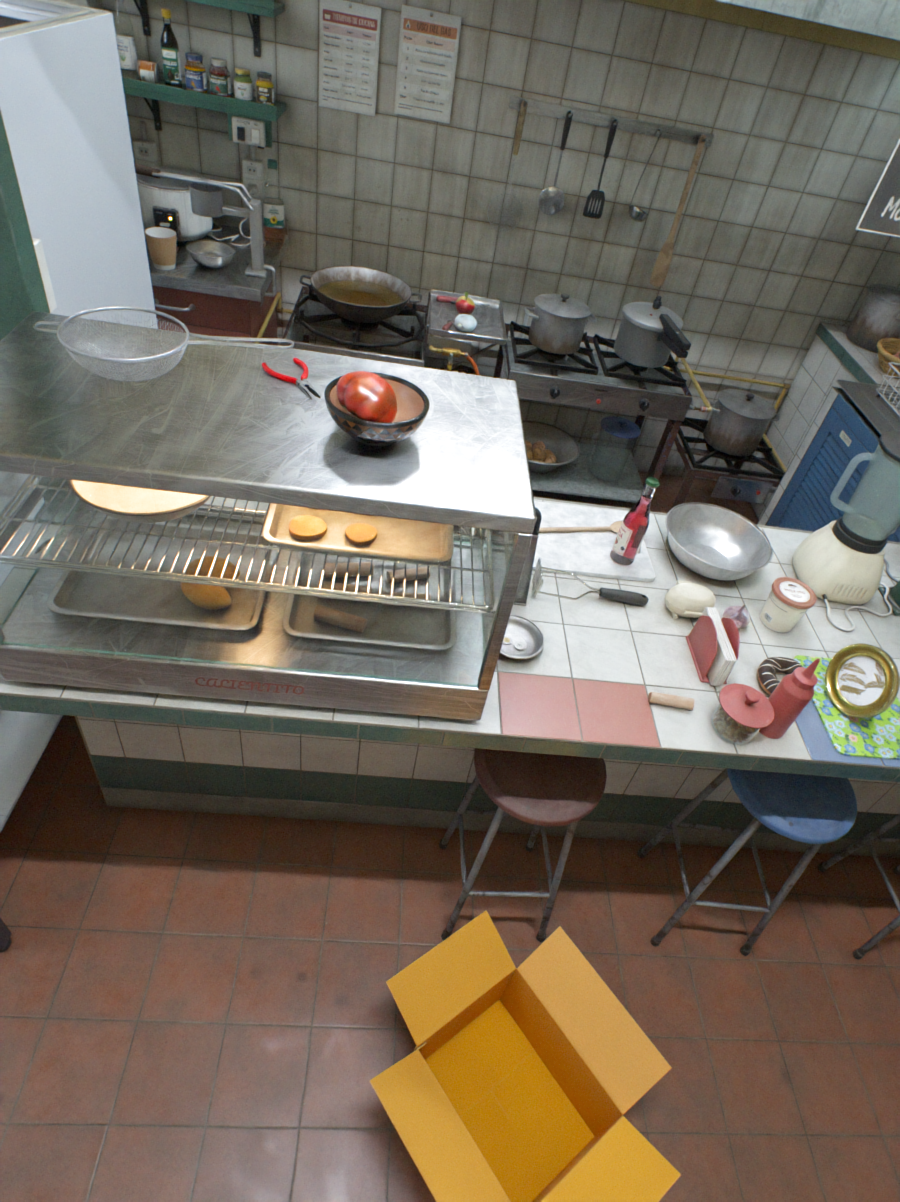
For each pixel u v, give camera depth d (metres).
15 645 1.115
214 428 0.983
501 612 1.074
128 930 1.784
